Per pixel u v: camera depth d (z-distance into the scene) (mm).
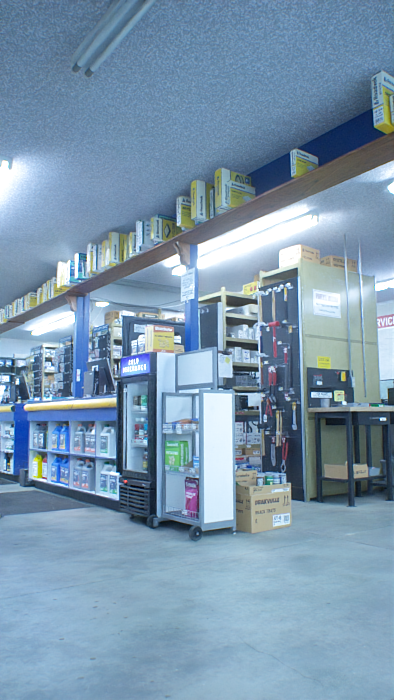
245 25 2796
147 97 3438
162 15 2721
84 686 1628
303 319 5571
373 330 6222
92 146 4058
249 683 1645
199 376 4061
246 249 6232
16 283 8109
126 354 4944
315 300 5702
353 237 6147
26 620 2179
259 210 4348
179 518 3920
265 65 3125
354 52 3006
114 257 5784
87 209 5285
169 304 8359
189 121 3726
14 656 1837
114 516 4600
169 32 2846
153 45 2948
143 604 2380
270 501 4013
